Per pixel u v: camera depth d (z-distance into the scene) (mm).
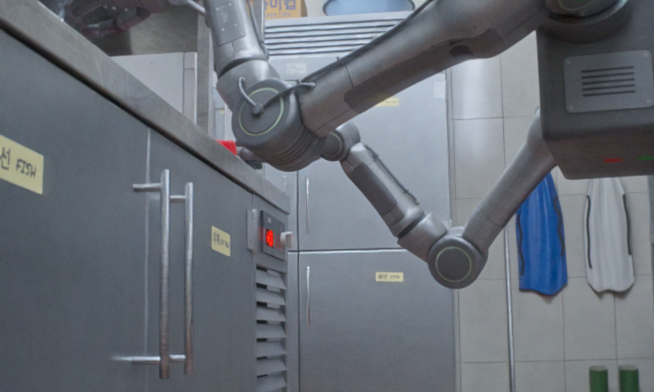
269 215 1823
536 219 4486
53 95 869
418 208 1792
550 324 4434
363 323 3777
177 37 2510
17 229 788
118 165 1035
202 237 1366
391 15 3948
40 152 838
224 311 1476
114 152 1024
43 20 839
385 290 3783
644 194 4455
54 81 872
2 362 750
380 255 3806
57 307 862
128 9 1468
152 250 1141
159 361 1047
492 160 4586
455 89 4663
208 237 1398
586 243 4441
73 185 910
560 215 4452
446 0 1140
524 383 4412
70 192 902
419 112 3867
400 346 3742
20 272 790
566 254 4470
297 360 3794
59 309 866
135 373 1063
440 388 3696
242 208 1624
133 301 1067
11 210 778
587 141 1211
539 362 4416
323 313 3806
